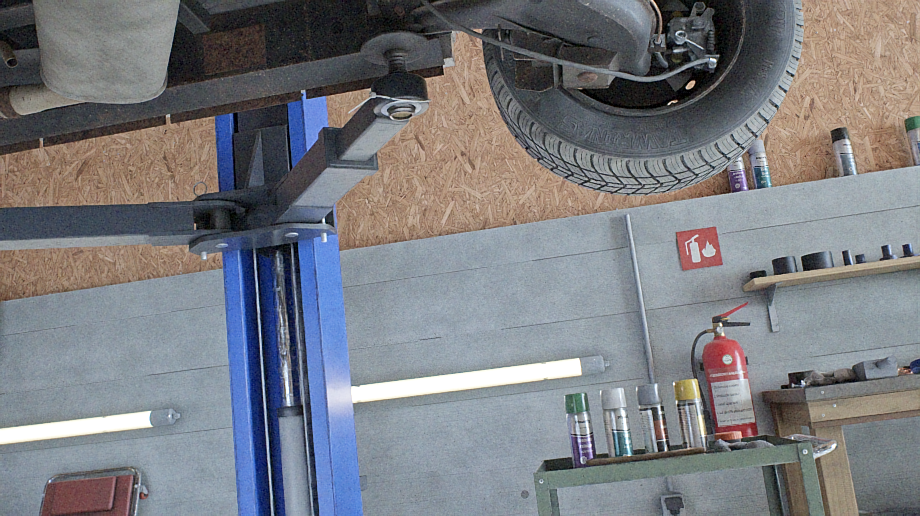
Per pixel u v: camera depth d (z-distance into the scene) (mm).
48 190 3542
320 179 1910
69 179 3535
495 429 2955
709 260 2941
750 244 2932
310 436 2515
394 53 1603
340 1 1795
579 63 1428
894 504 2701
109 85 1480
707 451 1831
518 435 2938
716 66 1604
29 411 3259
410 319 3080
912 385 2244
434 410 3002
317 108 2613
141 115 1877
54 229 2143
